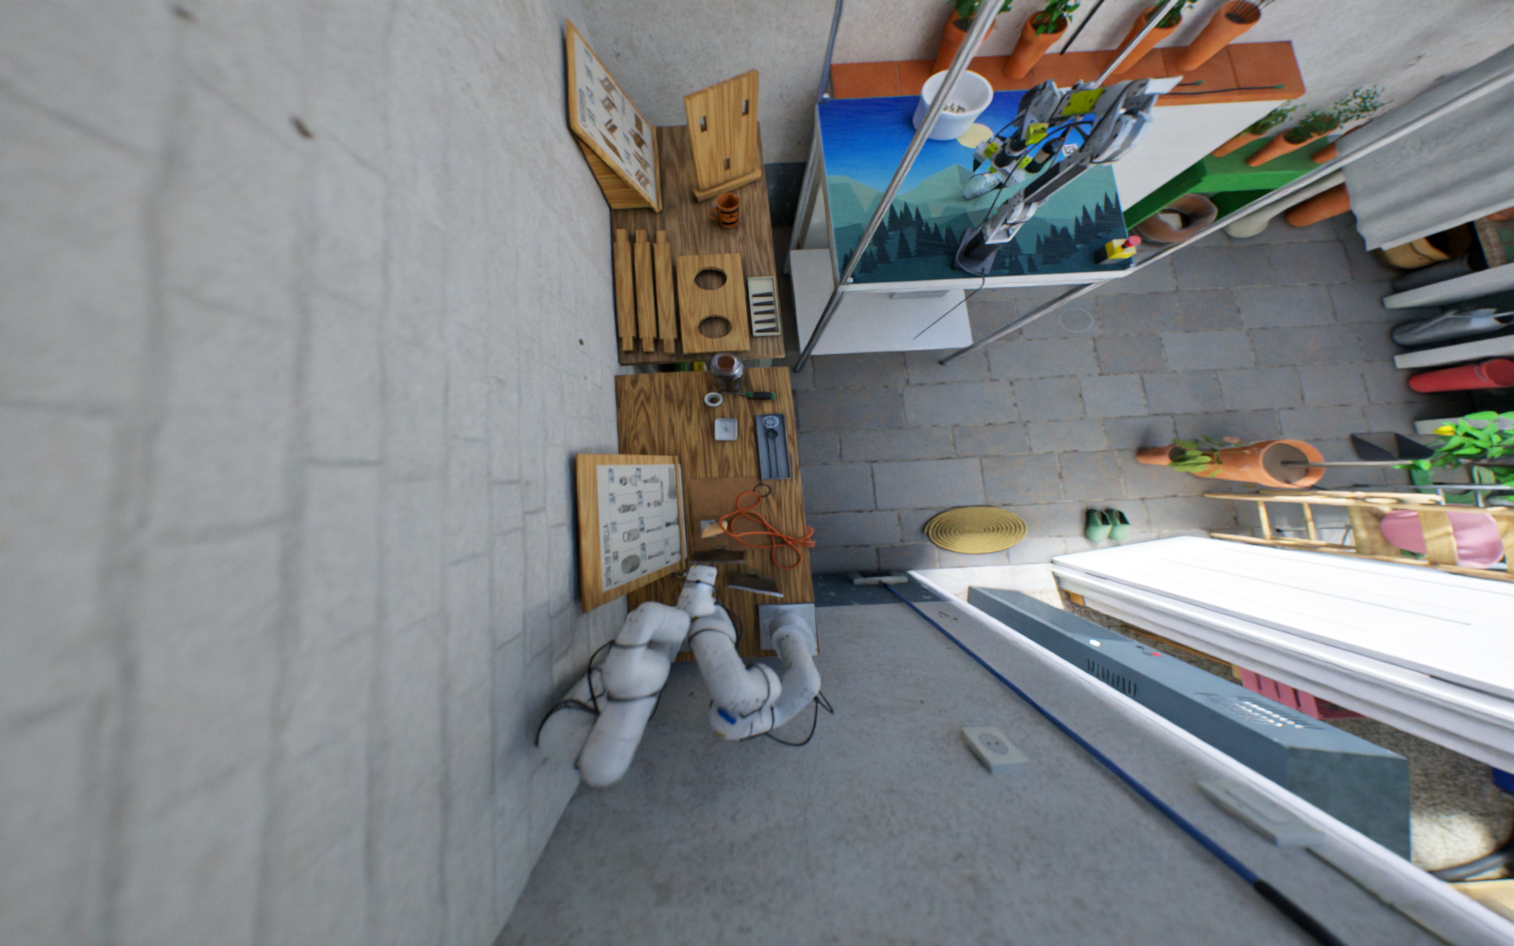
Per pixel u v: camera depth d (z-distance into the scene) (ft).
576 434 2.491
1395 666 2.807
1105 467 6.080
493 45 1.943
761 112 4.484
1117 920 1.369
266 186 0.901
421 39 1.443
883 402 6.226
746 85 2.805
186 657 0.710
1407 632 3.043
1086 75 3.943
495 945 1.392
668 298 3.540
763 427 3.324
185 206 0.765
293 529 0.901
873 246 3.324
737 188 3.746
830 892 1.507
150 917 0.642
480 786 1.392
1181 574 4.655
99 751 0.612
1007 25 3.705
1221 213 6.205
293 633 0.882
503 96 1.995
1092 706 2.534
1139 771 2.001
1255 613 3.582
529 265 2.106
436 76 1.502
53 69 0.622
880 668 3.135
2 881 0.522
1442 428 3.788
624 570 2.544
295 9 1.005
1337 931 1.308
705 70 3.982
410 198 1.324
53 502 0.586
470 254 1.606
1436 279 6.009
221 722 0.743
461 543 1.417
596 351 3.026
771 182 5.584
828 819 1.817
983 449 6.126
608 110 3.152
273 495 0.861
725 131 3.104
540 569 1.929
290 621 0.877
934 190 3.382
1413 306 6.313
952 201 3.369
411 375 1.253
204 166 0.797
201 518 0.749
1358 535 4.506
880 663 3.213
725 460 3.302
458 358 1.483
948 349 6.323
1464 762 5.555
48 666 0.574
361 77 1.181
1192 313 6.369
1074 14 3.642
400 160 1.298
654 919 1.447
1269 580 4.156
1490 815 5.475
